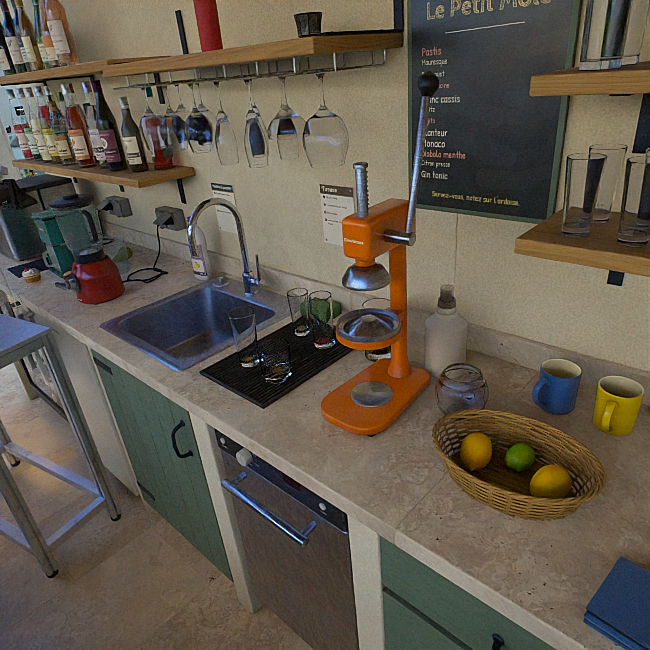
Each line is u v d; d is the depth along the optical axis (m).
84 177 2.034
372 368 1.252
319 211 1.545
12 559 1.968
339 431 1.090
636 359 1.077
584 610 0.705
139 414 1.646
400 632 1.042
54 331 1.973
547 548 0.796
